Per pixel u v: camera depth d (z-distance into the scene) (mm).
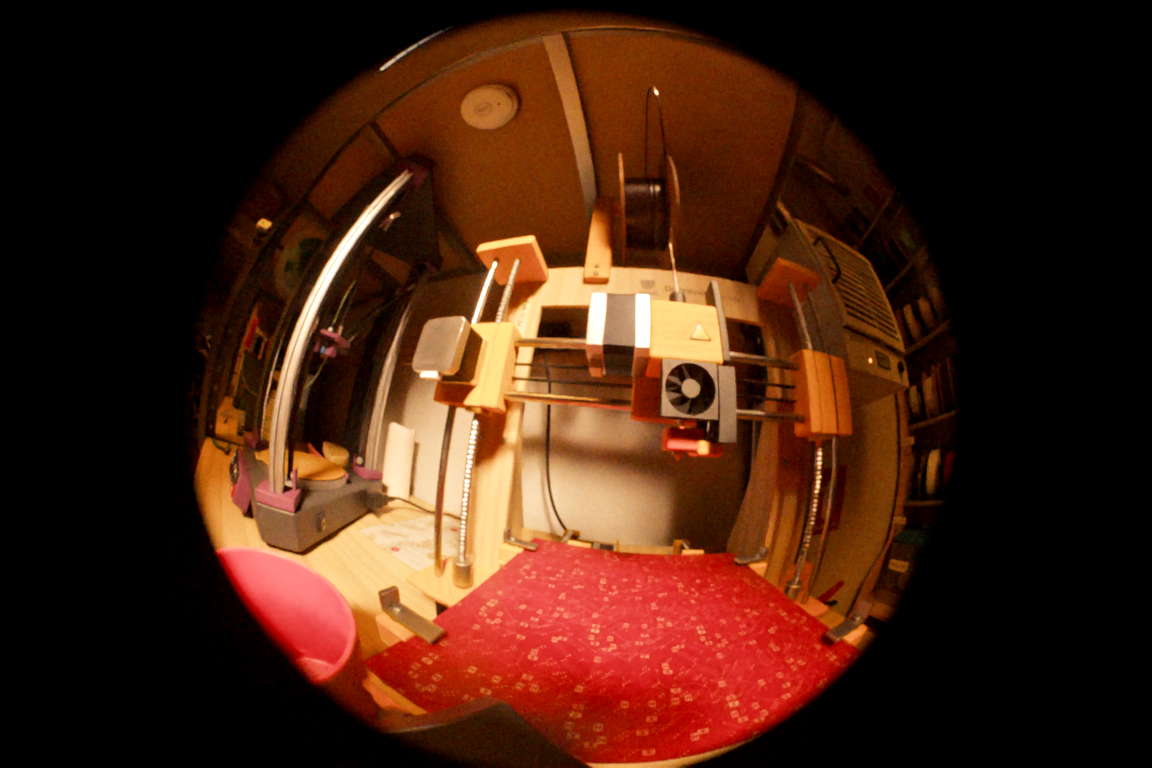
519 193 409
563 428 514
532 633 79
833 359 129
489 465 226
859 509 282
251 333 156
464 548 161
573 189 394
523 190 401
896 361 157
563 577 146
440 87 106
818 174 350
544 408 533
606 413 506
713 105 126
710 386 116
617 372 154
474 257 634
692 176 301
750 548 215
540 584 132
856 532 263
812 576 94
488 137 255
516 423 231
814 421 125
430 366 150
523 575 141
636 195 229
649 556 193
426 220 343
